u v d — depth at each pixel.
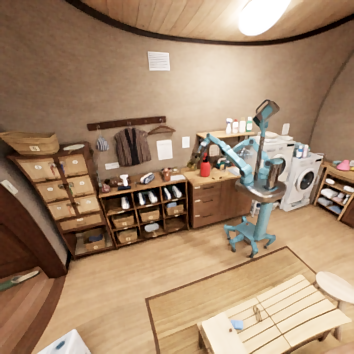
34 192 1.949
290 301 1.494
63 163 1.789
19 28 1.696
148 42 1.900
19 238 1.837
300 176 2.985
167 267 2.342
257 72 2.485
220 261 2.409
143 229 2.848
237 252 2.534
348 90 2.939
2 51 1.717
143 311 1.865
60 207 2.004
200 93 2.359
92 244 2.411
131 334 1.674
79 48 1.772
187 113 2.430
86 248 2.455
